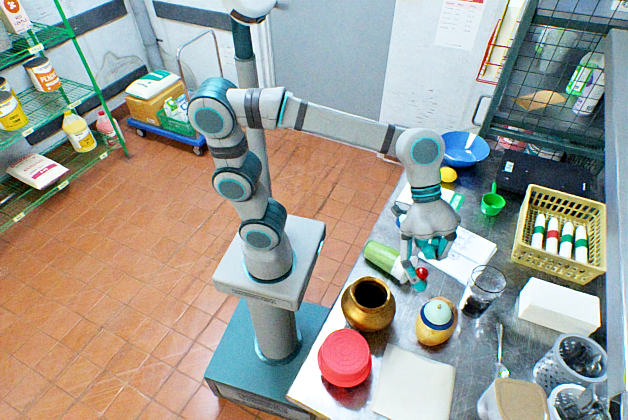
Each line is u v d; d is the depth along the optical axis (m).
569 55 1.822
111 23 3.023
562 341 0.892
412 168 0.719
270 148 3.093
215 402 1.788
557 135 1.464
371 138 0.777
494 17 2.000
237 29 0.852
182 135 2.945
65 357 1.950
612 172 0.701
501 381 0.768
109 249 2.419
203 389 1.828
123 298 2.176
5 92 2.231
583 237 1.205
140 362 1.924
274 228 1.006
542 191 1.287
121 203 2.700
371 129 0.772
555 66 1.750
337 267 2.289
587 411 0.786
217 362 1.607
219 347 1.651
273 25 2.745
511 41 2.041
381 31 2.424
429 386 0.937
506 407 0.736
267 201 1.008
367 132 0.774
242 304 1.790
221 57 3.027
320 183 2.795
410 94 2.510
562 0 1.260
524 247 1.122
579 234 1.220
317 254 1.264
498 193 1.396
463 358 0.989
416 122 2.630
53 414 1.768
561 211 1.330
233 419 1.737
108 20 2.970
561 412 0.765
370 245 1.166
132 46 3.261
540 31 1.952
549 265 1.173
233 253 1.227
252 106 0.756
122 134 3.132
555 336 1.024
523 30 1.262
